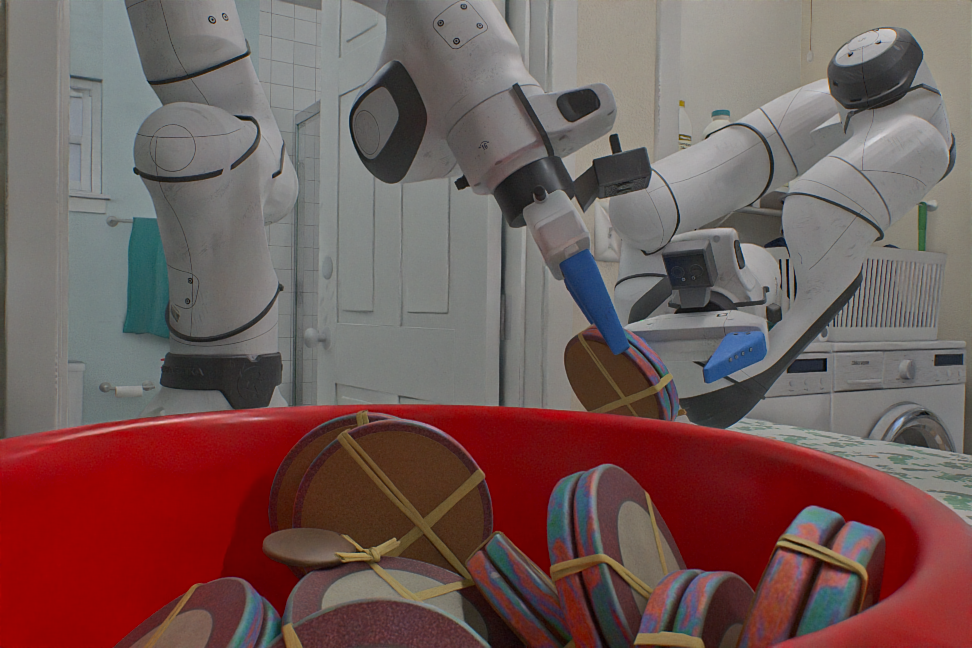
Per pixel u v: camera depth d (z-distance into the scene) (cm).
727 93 292.1
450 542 40.1
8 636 32.0
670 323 73.8
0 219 98.5
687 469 40.8
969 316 259.1
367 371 191.1
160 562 40.1
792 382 195.8
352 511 39.9
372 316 190.5
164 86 81.1
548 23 143.1
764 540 35.8
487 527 40.4
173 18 77.4
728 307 75.3
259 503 44.3
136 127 330.7
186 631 31.1
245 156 74.1
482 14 60.1
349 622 26.6
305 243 371.1
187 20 77.6
